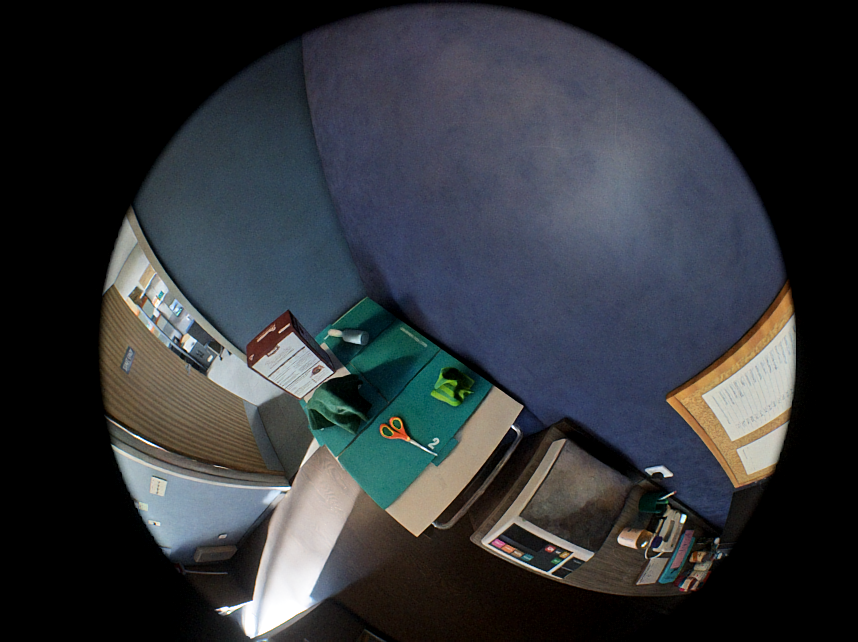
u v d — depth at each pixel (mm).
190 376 625
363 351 725
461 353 704
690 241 83
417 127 193
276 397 1537
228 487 512
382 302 879
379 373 676
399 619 493
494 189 232
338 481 1187
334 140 278
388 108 168
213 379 1606
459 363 690
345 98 151
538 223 232
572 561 266
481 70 69
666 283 142
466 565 851
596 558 283
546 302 325
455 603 633
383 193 368
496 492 593
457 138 187
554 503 364
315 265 627
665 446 261
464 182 249
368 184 367
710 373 113
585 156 116
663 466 281
